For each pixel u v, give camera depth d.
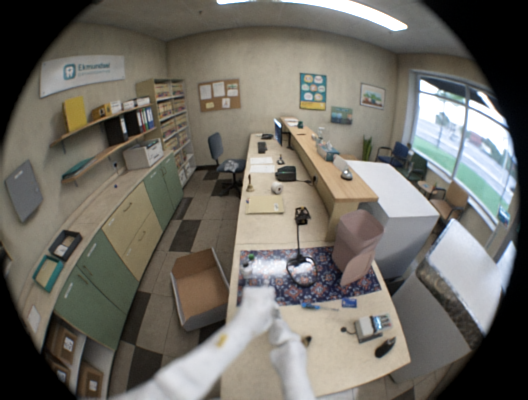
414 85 2.251
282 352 0.443
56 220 0.887
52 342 0.357
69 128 0.853
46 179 0.758
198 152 3.739
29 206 0.534
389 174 1.531
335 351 0.579
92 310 0.823
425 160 2.310
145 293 1.548
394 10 0.697
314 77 2.823
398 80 2.547
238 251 1.109
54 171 0.848
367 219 0.890
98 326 0.821
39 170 0.661
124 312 1.200
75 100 0.833
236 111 3.265
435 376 0.447
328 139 3.563
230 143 3.645
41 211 0.707
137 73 1.820
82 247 0.873
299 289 0.874
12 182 0.331
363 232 0.928
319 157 1.435
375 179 1.436
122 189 1.536
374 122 3.254
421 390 0.417
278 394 0.446
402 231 1.077
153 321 1.305
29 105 0.344
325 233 1.201
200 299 1.551
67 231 0.930
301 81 2.888
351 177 1.089
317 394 0.422
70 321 0.562
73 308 0.640
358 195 0.954
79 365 0.471
